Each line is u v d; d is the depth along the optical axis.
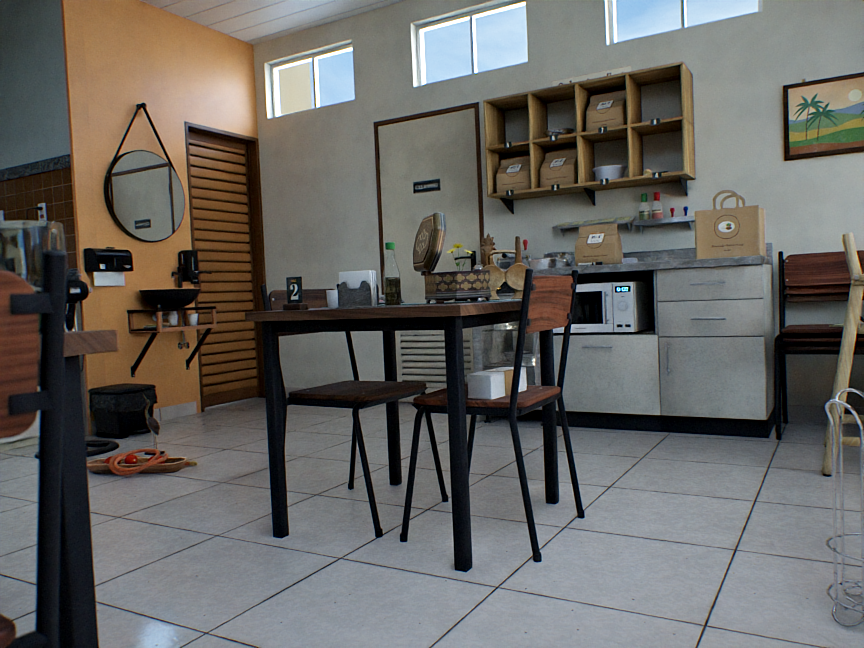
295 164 5.556
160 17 4.929
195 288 4.758
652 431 3.794
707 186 4.059
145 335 4.779
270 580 1.996
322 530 2.409
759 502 2.503
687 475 2.897
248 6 4.960
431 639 1.613
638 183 4.139
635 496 2.640
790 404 3.910
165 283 4.927
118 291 4.607
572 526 2.338
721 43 3.979
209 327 4.872
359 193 5.268
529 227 4.614
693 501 2.548
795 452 3.201
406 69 5.005
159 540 2.380
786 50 3.820
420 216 5.018
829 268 3.652
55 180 4.465
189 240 5.114
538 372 4.027
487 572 1.985
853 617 1.629
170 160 4.933
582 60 4.377
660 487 2.742
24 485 3.221
